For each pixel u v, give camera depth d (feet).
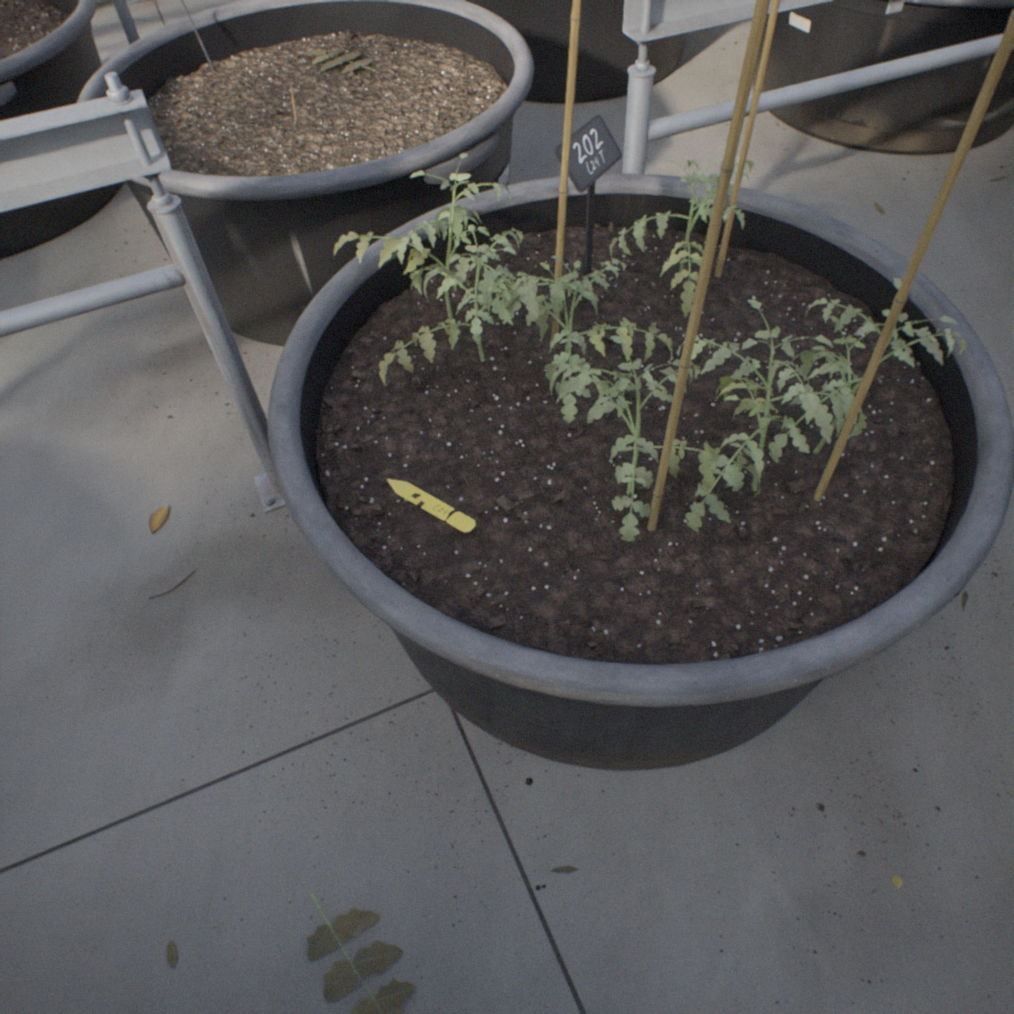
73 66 5.364
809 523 2.621
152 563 3.890
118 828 3.087
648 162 6.152
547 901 2.875
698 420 2.986
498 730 3.128
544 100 6.804
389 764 3.217
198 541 3.966
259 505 4.100
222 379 4.726
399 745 3.266
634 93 3.472
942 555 2.309
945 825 2.989
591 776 3.158
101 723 3.367
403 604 2.242
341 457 2.888
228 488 4.181
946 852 2.928
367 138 4.551
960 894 2.836
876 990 2.659
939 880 2.868
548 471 2.811
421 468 2.863
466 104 4.732
